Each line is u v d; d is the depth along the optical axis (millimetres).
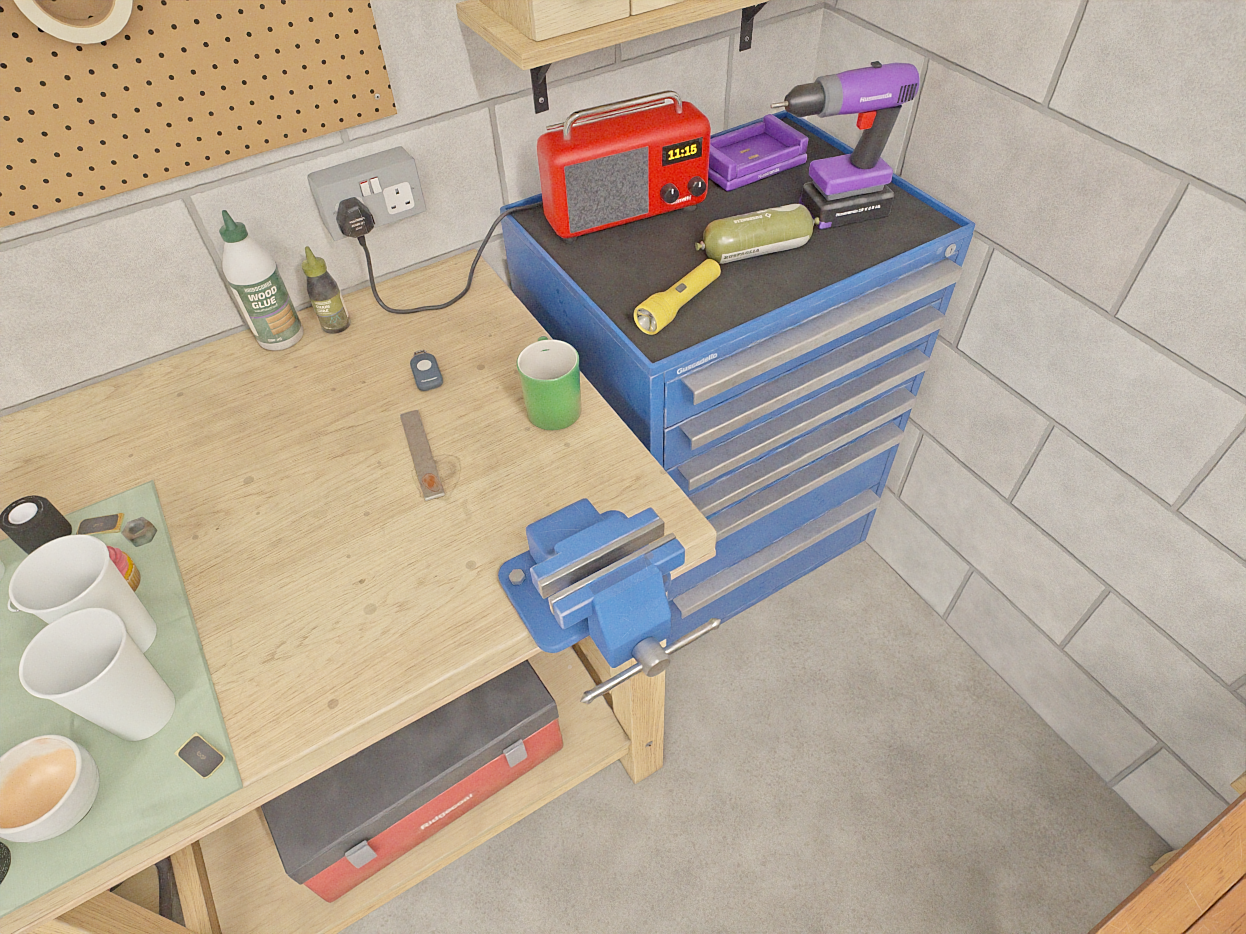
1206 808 1429
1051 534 1475
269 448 1068
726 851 1566
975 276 1378
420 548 956
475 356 1176
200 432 1090
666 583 899
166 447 1074
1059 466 1393
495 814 1403
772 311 1115
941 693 1763
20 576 787
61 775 768
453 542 960
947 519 1713
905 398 1449
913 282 1216
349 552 955
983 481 1570
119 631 775
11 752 737
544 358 1069
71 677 775
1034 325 1316
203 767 784
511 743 1326
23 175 936
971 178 1302
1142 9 986
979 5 1167
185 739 810
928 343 1408
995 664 1779
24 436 1094
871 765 1666
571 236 1228
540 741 1390
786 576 1767
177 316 1167
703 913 1497
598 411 1096
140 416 1114
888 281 1211
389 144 1167
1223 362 1079
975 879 1522
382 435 1078
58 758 769
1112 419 1263
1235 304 1035
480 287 1282
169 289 1135
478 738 1287
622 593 765
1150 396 1191
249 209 1122
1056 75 1112
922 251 1206
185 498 1016
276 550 960
